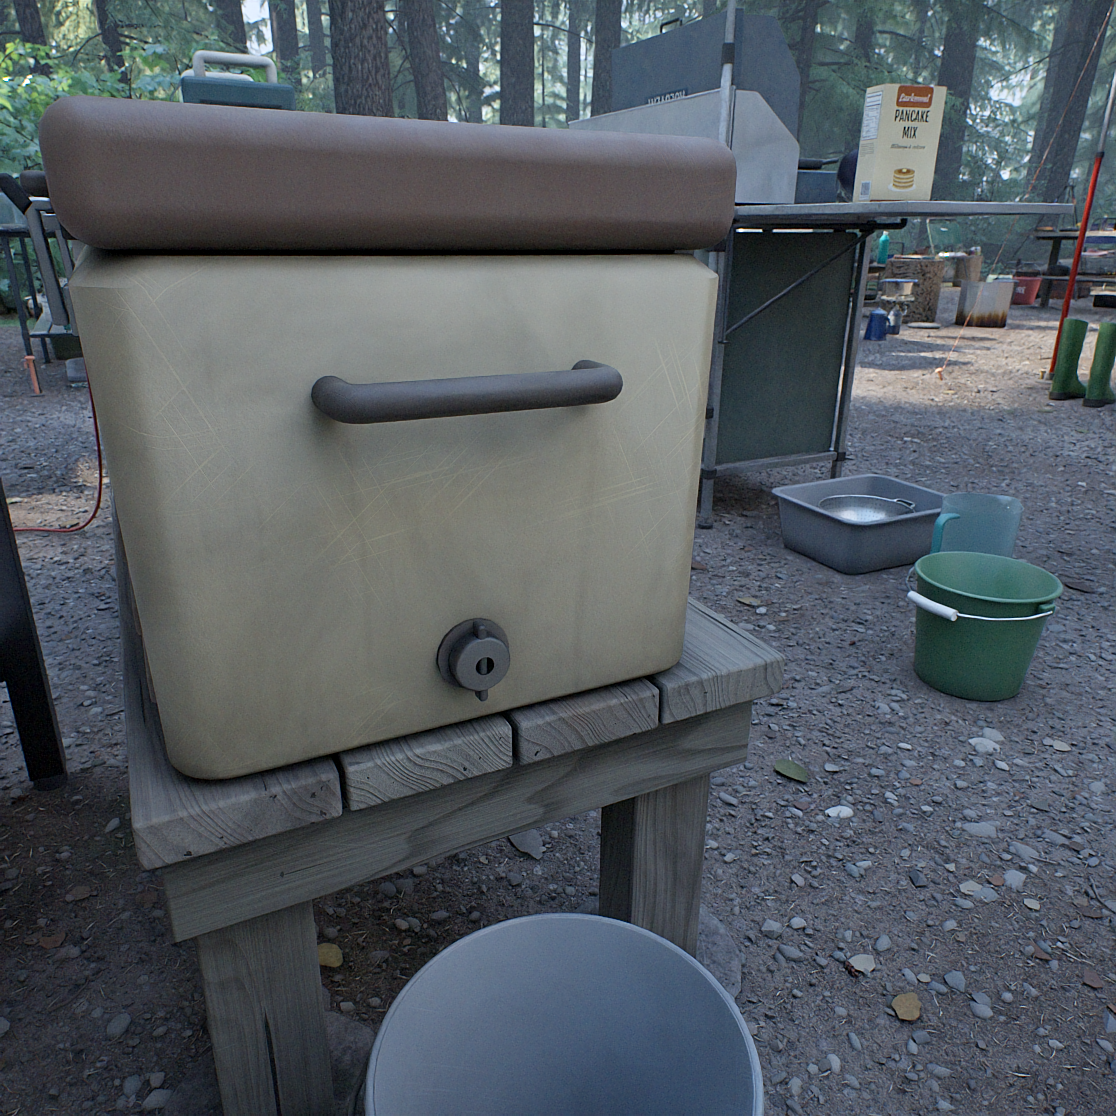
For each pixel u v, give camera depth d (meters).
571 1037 0.716
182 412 0.478
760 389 2.291
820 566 2.071
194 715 0.546
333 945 0.965
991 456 3.111
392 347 0.518
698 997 0.644
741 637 0.790
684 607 0.705
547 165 0.524
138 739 0.627
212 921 0.614
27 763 1.212
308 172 0.467
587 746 0.684
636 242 0.576
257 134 0.452
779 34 2.031
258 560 0.525
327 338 0.499
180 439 0.482
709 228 0.590
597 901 1.024
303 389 0.503
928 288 7.443
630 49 2.337
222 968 0.675
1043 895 1.054
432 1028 0.650
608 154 0.541
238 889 0.615
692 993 0.649
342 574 0.553
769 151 2.053
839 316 2.331
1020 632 1.415
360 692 0.588
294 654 0.557
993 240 16.972
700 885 0.904
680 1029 0.664
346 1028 0.861
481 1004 0.685
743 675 0.740
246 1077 0.719
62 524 2.310
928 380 4.712
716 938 0.972
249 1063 0.716
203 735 0.552
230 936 0.669
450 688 0.620
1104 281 8.622
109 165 0.427
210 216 0.454
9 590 1.131
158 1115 0.787
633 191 0.554
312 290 0.487
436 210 0.503
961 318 7.384
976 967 0.949
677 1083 0.673
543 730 0.658
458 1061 0.679
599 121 2.475
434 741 0.626
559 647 0.652
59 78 6.582
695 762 0.786
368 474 0.538
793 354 2.302
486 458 0.571
